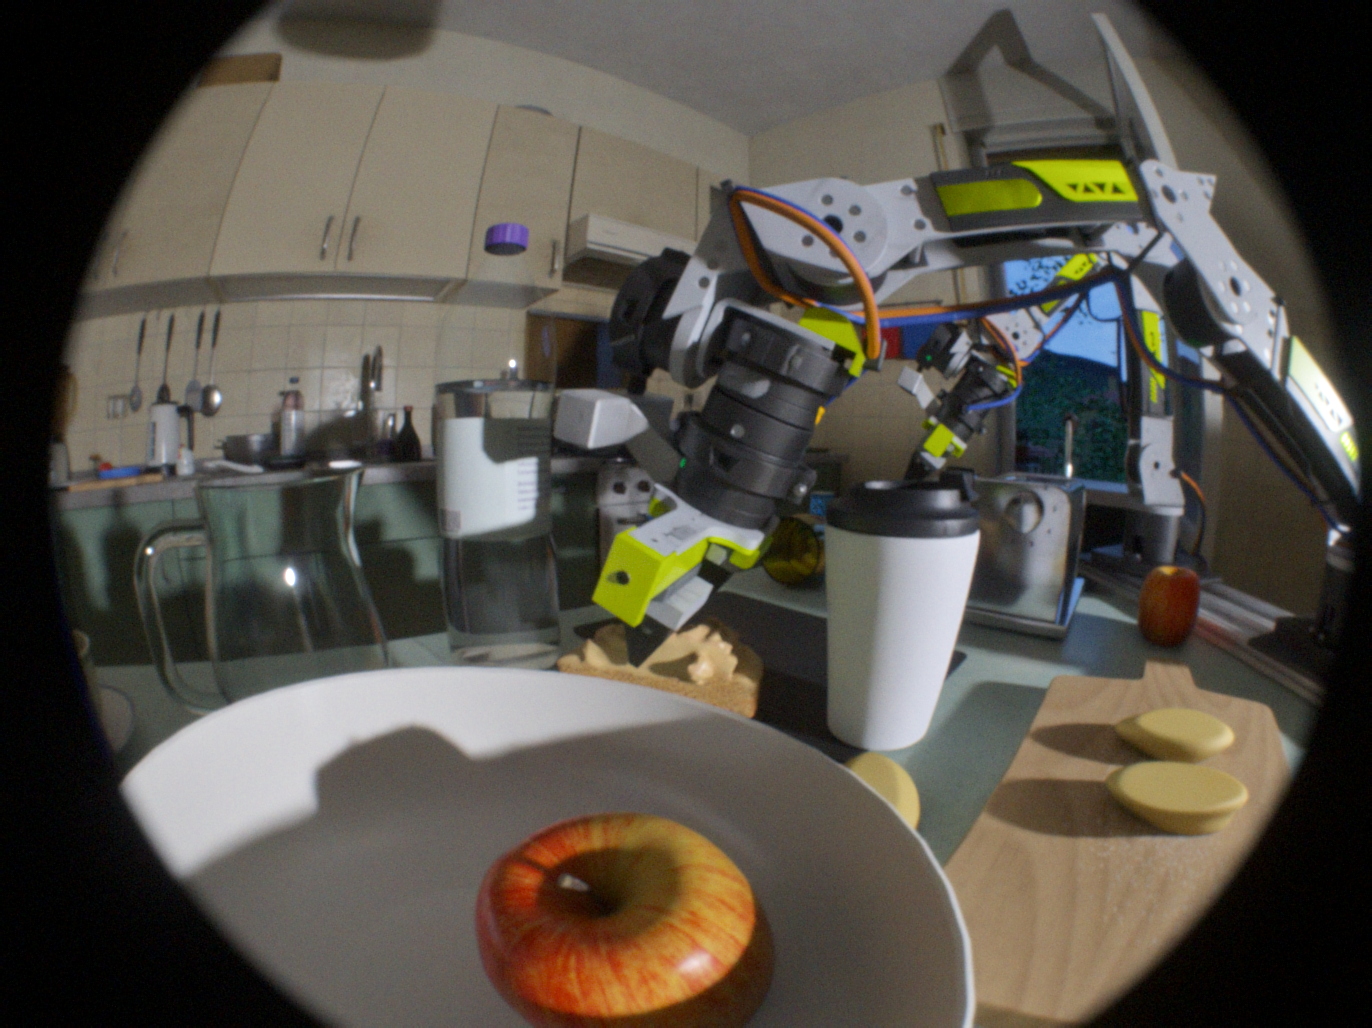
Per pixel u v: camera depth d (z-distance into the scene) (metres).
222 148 0.681
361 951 0.081
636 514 1.624
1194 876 0.070
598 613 0.488
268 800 0.107
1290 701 0.140
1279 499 0.896
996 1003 0.065
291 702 0.135
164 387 0.877
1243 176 0.730
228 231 0.805
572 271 1.818
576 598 1.519
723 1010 0.063
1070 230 0.219
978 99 1.604
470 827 0.158
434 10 1.152
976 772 0.216
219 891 0.057
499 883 0.083
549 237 1.583
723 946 0.071
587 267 1.781
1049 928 0.088
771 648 0.405
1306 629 0.161
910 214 0.205
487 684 0.187
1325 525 0.151
